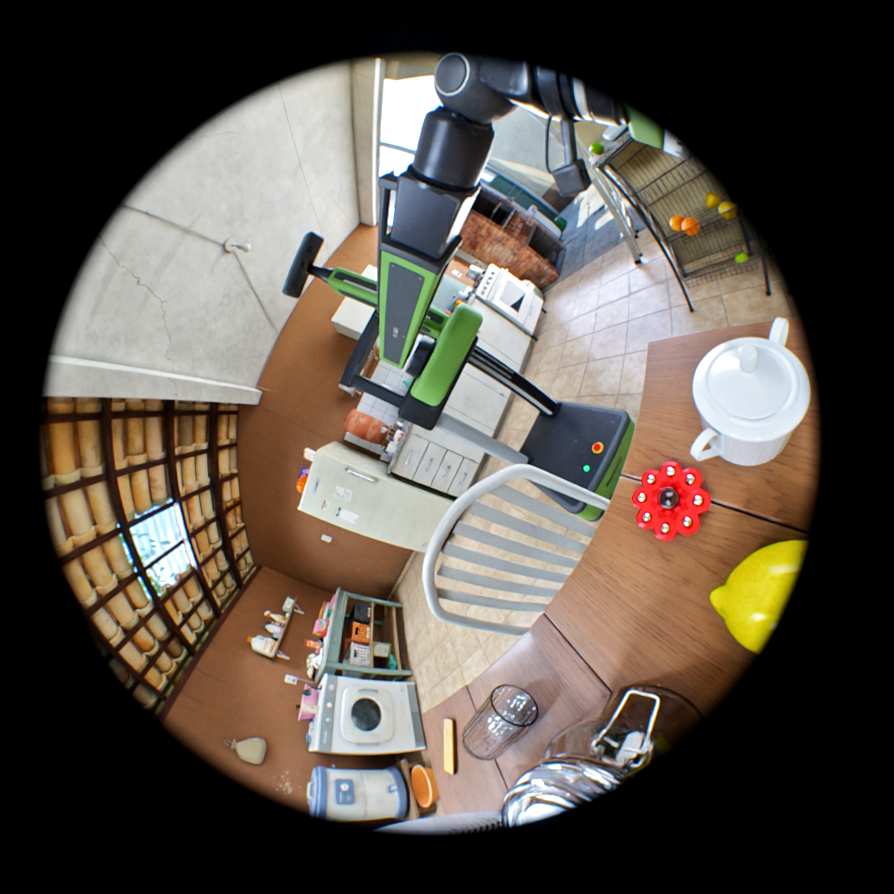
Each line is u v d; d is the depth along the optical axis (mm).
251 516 1877
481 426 1760
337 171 756
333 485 1485
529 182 1788
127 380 322
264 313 1314
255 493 1866
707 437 66
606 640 100
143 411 552
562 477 749
